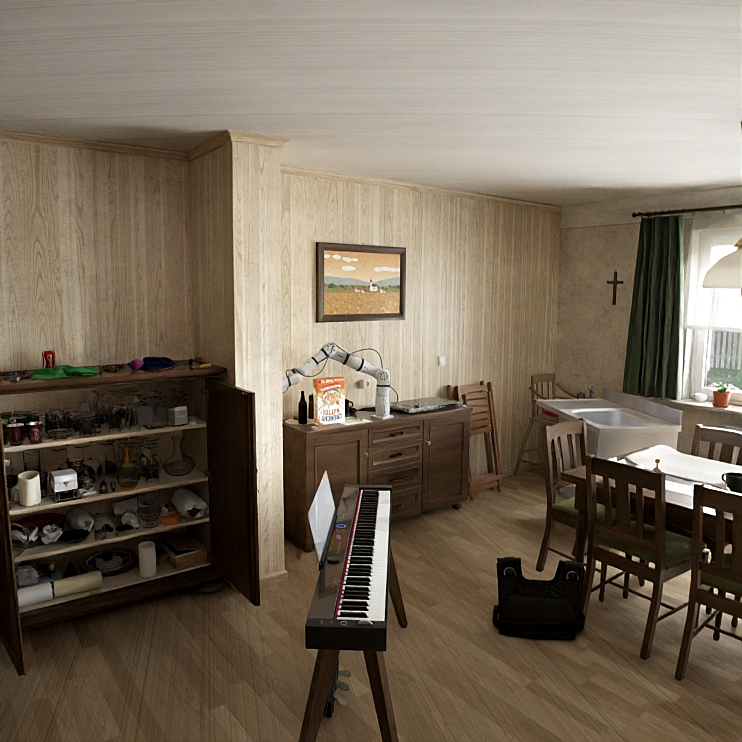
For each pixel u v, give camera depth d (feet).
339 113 9.157
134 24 5.948
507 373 18.236
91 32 6.107
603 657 9.230
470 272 16.858
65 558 11.128
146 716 7.827
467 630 10.052
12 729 7.443
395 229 15.129
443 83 7.759
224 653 9.325
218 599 11.007
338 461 13.128
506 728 7.692
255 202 10.642
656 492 8.840
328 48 6.635
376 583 6.757
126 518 10.677
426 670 8.954
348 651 9.437
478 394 16.888
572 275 18.835
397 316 15.336
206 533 11.584
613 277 17.701
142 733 7.505
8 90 7.843
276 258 11.005
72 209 10.693
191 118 9.394
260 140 10.519
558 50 6.580
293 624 10.207
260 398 11.106
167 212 11.725
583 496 10.487
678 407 16.374
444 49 6.633
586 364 18.653
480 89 7.969
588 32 6.078
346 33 6.231
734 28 5.803
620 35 6.119
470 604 10.914
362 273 14.585
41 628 9.845
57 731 7.460
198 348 12.135
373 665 6.445
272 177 10.785
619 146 10.915
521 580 9.799
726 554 9.373
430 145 11.160
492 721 7.829
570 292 18.940
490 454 17.331
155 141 10.846
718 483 9.837
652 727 7.635
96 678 8.589
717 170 12.727
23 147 10.106
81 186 10.740
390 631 10.021
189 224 12.013
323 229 13.884
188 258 12.076
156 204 11.581
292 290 13.570
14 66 6.984
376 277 14.848
